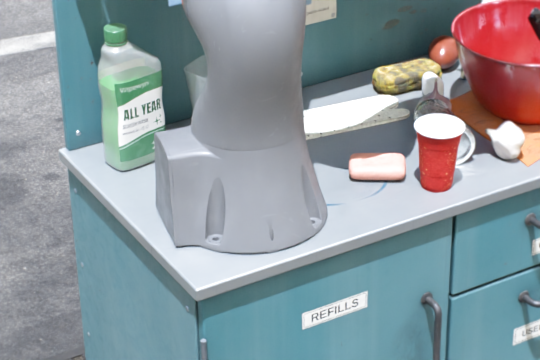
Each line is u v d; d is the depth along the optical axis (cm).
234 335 218.4
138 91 234.2
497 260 241.6
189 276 212.3
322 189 234.0
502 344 251.6
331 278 223.7
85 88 242.9
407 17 272.2
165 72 249.7
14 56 504.6
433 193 232.3
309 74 266.0
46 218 408.5
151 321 232.6
